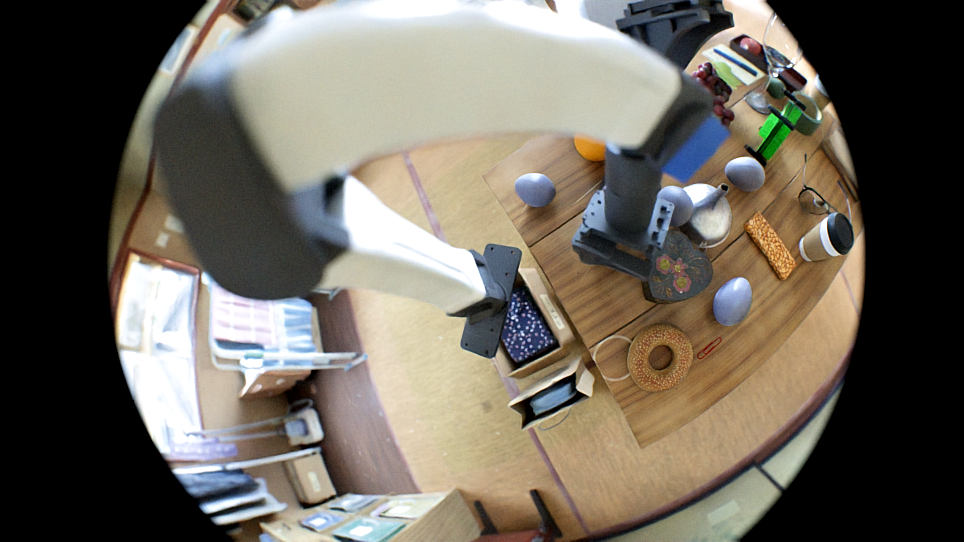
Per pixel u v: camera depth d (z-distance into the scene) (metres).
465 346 0.438
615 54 0.076
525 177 0.418
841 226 0.123
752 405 0.571
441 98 0.078
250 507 0.660
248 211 0.059
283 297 0.111
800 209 0.226
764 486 0.311
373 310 1.522
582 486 0.793
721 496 0.443
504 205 0.486
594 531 0.679
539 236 0.441
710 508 0.429
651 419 0.289
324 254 0.110
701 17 0.097
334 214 0.137
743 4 0.763
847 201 0.145
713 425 0.636
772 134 0.220
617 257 0.265
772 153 0.240
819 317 0.475
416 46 0.057
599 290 0.377
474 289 0.274
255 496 0.695
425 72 0.066
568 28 0.073
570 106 0.098
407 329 1.373
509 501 0.891
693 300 0.307
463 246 1.344
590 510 0.733
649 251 0.236
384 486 1.179
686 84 0.085
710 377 0.264
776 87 0.235
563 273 0.409
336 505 1.004
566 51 0.072
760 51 0.267
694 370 0.280
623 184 0.198
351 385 1.473
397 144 0.088
